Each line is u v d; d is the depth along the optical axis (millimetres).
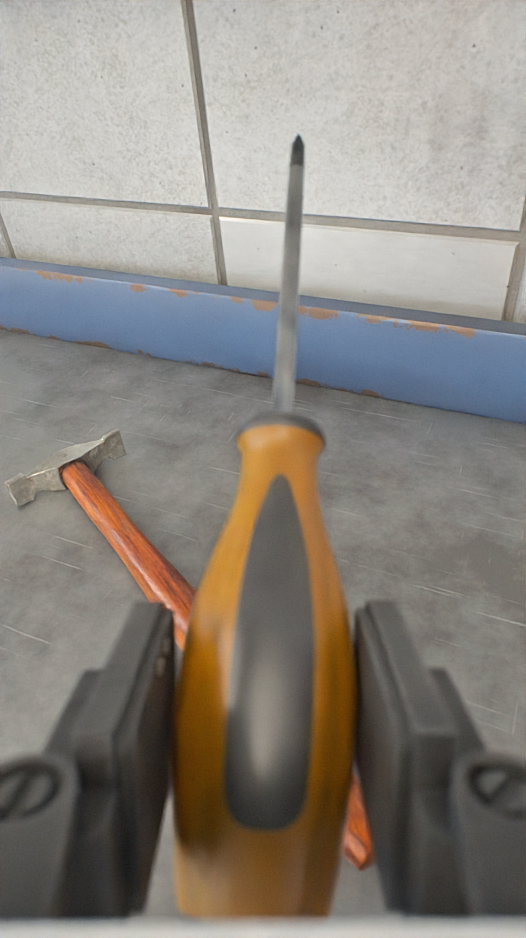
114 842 76
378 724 91
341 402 415
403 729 79
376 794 93
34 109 424
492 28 296
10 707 265
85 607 302
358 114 344
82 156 432
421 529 325
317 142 362
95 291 456
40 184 462
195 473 371
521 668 262
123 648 95
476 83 313
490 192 342
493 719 246
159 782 97
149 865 89
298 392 427
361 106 341
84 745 76
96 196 448
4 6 386
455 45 306
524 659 265
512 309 380
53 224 481
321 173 373
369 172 361
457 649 271
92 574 318
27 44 396
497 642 272
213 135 385
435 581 299
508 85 308
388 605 110
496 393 376
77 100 407
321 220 393
